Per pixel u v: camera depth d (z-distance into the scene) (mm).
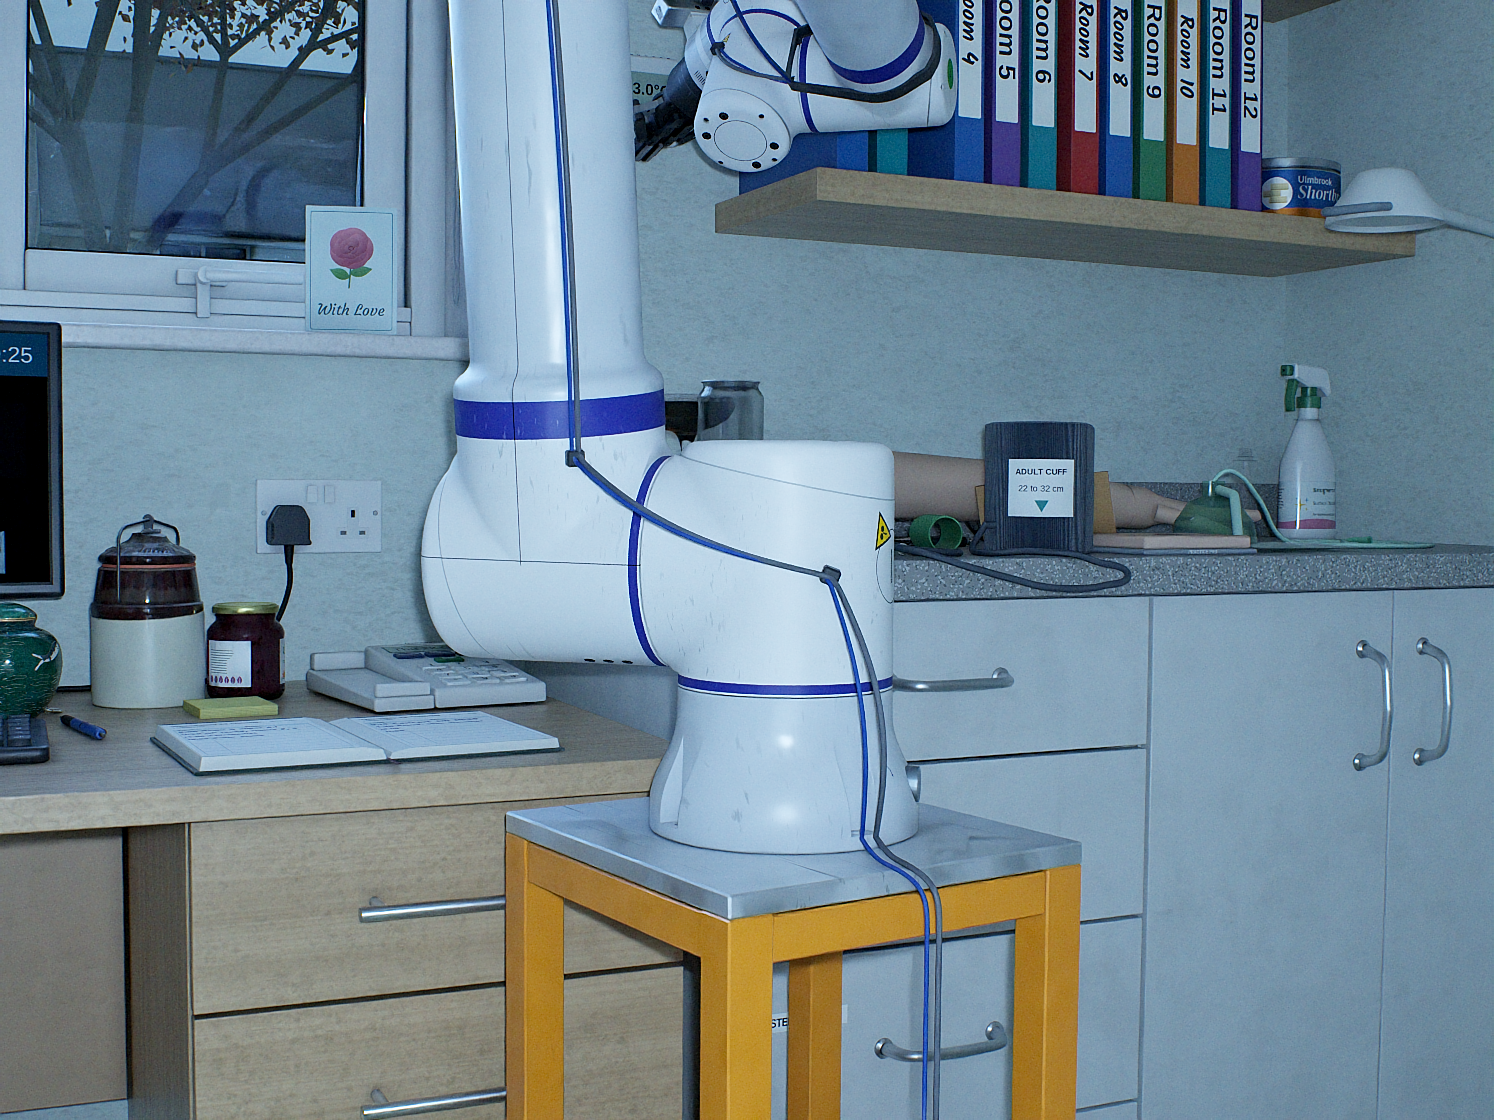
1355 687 1917
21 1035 1784
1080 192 2088
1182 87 2148
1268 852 1872
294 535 1952
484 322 1239
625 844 1203
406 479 2038
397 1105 1356
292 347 1943
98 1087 1819
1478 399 2260
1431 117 2326
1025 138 2060
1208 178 2170
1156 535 1847
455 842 1412
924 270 2326
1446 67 2300
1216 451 2548
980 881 1175
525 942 1296
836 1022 1462
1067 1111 1224
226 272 2049
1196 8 2152
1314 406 2422
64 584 1708
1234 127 2194
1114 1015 1792
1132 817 1792
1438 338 2322
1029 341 2401
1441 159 2312
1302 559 1847
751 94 1665
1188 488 2505
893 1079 1681
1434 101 2321
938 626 1683
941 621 1685
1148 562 1760
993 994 1727
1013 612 1720
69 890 1801
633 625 1231
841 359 2277
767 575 1186
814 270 2256
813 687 1190
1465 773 1996
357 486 2007
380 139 2179
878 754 1216
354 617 2018
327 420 1996
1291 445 2423
